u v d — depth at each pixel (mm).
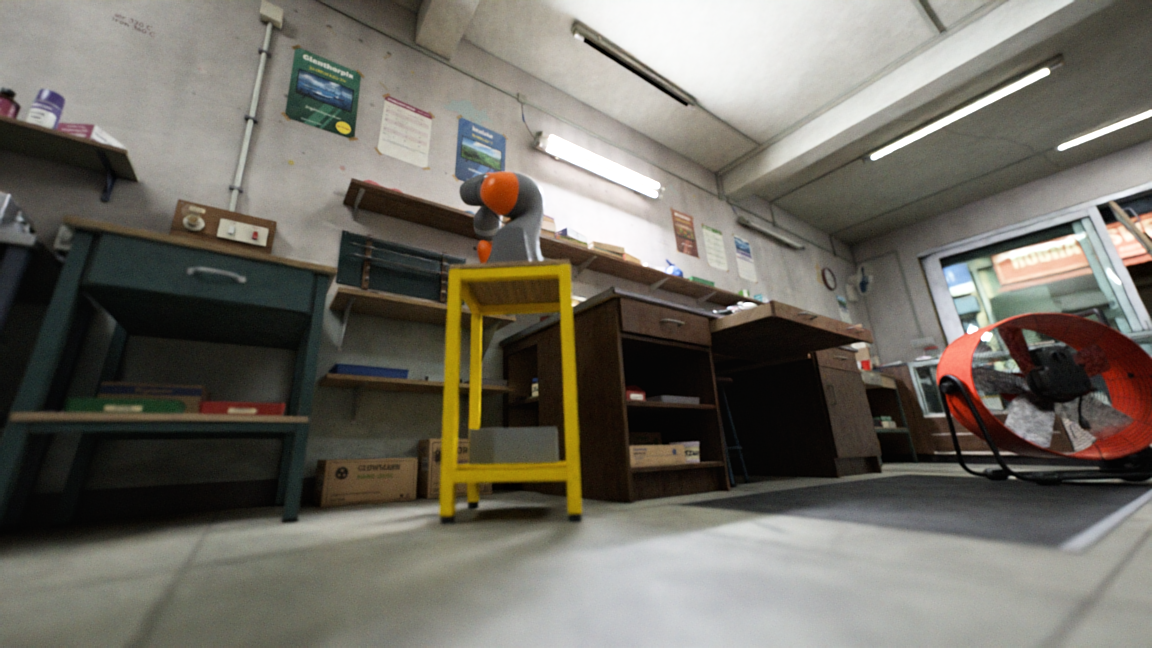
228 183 1882
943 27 2942
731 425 2215
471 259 2479
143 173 1726
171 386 1385
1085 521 993
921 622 442
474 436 1256
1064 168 4513
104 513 1431
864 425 2614
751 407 2782
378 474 1707
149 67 1838
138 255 1179
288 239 1958
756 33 2916
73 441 1435
